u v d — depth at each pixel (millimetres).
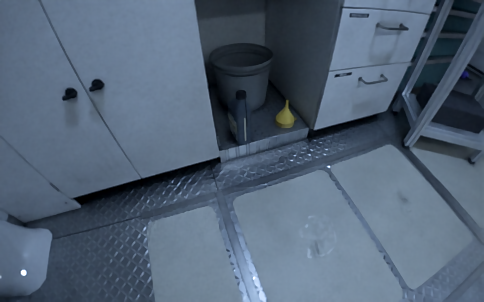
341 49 622
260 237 677
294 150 929
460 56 544
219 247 658
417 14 590
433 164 841
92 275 584
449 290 497
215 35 980
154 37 433
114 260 623
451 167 823
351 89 779
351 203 744
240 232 693
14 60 333
